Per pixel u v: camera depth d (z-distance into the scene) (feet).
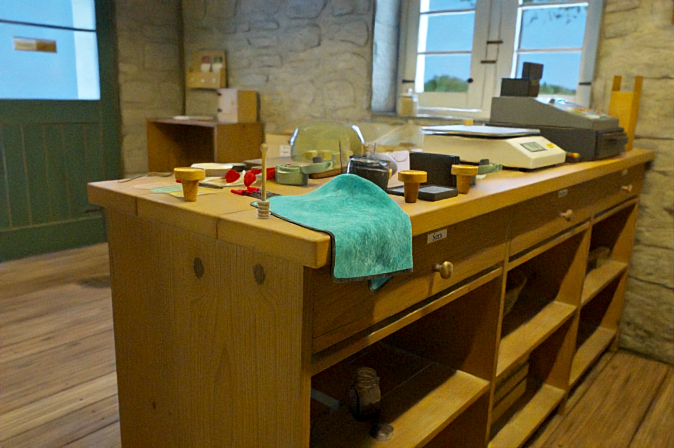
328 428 3.828
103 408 6.436
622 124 7.072
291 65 11.730
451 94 10.425
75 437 5.891
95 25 12.199
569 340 6.383
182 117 12.533
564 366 6.469
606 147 5.960
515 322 5.760
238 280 2.760
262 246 2.560
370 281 2.670
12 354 7.642
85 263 11.682
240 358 2.851
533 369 6.721
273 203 2.996
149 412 3.557
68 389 6.818
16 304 9.388
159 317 3.294
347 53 10.747
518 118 6.264
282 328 2.606
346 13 10.618
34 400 6.557
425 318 4.845
